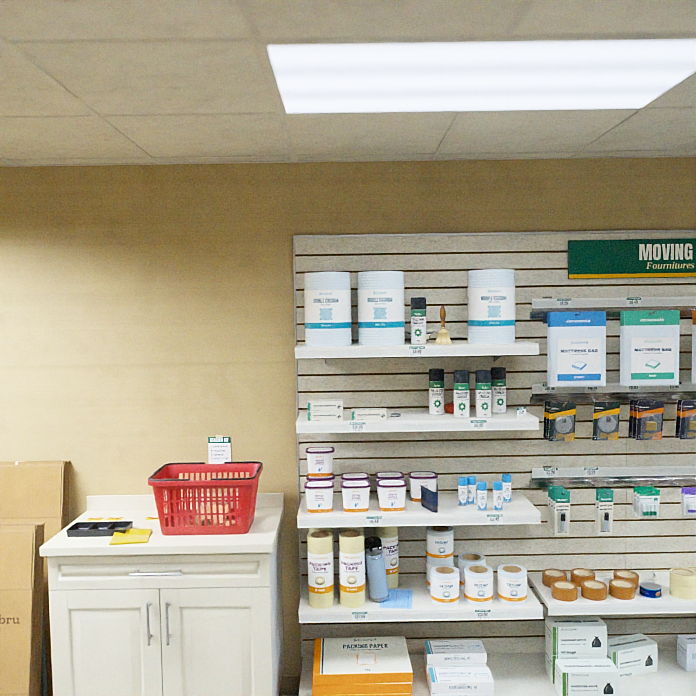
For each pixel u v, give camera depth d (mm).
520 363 2998
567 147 2770
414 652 3072
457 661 2812
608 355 2998
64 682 2617
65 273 2985
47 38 1601
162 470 2814
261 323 3002
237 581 2597
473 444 3018
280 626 2968
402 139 2601
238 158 2883
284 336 3006
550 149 2800
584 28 1590
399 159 2941
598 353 2800
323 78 1892
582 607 2742
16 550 2664
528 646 3073
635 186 2975
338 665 2742
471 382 3002
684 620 3070
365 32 1592
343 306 2752
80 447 3030
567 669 2699
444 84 1959
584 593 2791
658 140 2679
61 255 2980
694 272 2966
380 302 2726
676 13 1516
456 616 2711
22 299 2991
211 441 3027
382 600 2769
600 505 2858
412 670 2939
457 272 2974
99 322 2998
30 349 3004
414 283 2976
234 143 2623
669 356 2807
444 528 2946
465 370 2766
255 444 3033
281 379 3017
